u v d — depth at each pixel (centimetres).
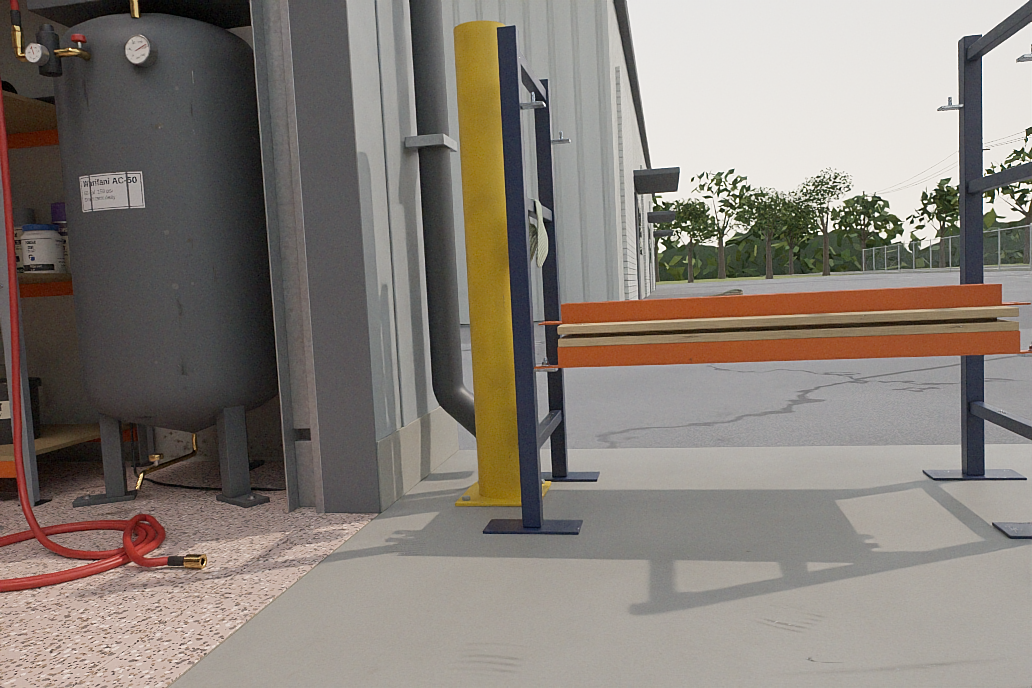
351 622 110.6
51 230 209.0
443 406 195.1
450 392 193.5
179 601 121.7
